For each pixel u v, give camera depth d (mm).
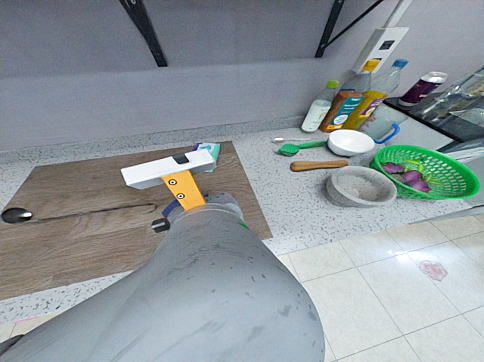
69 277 325
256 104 553
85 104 430
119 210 424
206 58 392
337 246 1077
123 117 490
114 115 477
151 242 370
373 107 562
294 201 445
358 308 866
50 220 405
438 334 802
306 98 576
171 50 363
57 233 383
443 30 455
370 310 861
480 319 839
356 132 558
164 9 303
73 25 296
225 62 410
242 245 67
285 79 489
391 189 360
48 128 470
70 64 347
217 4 312
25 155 522
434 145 502
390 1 367
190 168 158
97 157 559
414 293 911
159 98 459
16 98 383
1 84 353
